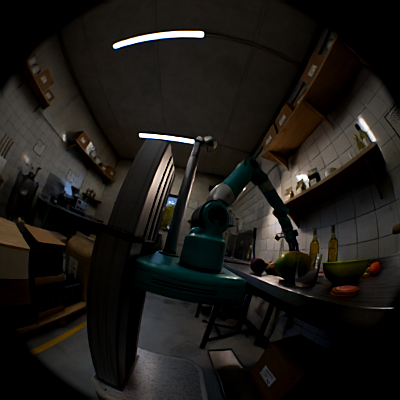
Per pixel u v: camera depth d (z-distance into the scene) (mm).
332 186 480
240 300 236
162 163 352
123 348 168
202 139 690
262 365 189
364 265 95
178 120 2030
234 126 1910
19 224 683
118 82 1237
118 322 177
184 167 3507
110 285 208
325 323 78
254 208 1924
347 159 404
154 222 396
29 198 722
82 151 1863
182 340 684
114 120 2088
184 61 970
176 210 551
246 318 1061
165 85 1365
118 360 118
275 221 1274
